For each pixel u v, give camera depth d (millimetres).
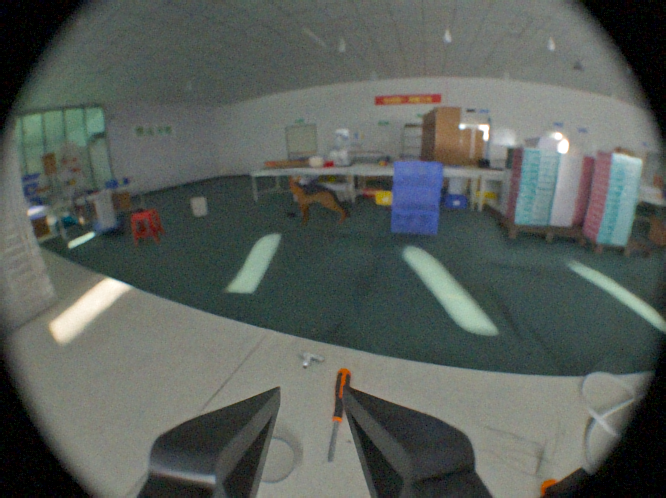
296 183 3742
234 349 474
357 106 9524
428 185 3154
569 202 2824
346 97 9528
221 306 1856
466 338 1416
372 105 9322
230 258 2722
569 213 2863
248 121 11331
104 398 330
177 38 3964
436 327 1538
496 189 6524
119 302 626
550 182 2745
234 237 3402
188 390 376
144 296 660
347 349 470
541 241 2791
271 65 6634
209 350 470
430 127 6017
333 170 4937
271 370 425
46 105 4582
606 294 1588
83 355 416
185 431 59
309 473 260
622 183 1983
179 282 2226
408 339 1458
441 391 364
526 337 1345
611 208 2135
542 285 1866
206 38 4279
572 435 234
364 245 2922
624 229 2121
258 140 11520
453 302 1776
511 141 8029
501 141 8165
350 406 108
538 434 258
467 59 5935
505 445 259
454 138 5476
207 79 7102
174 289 2104
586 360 1061
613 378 286
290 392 381
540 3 2443
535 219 2966
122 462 233
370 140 9853
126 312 582
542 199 2852
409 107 8897
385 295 1925
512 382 355
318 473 260
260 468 81
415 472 50
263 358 453
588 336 1226
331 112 9949
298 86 9380
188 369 420
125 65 4451
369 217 4060
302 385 394
